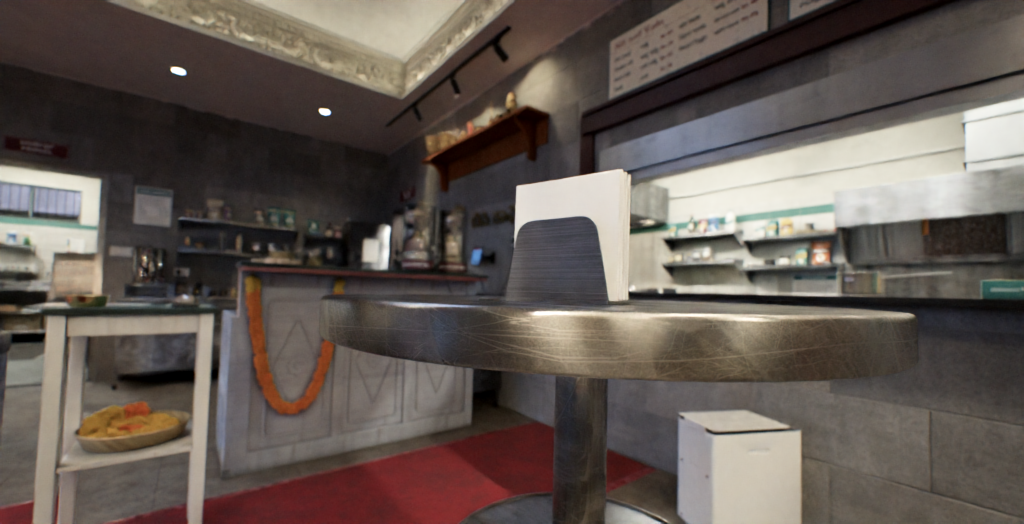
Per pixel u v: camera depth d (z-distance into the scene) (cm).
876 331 28.1
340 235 545.4
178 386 399.7
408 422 277.2
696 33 231.8
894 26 166.6
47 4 297.1
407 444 266.6
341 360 250.5
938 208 311.4
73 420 153.6
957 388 148.4
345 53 399.6
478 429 299.2
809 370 25.7
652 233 577.5
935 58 154.7
